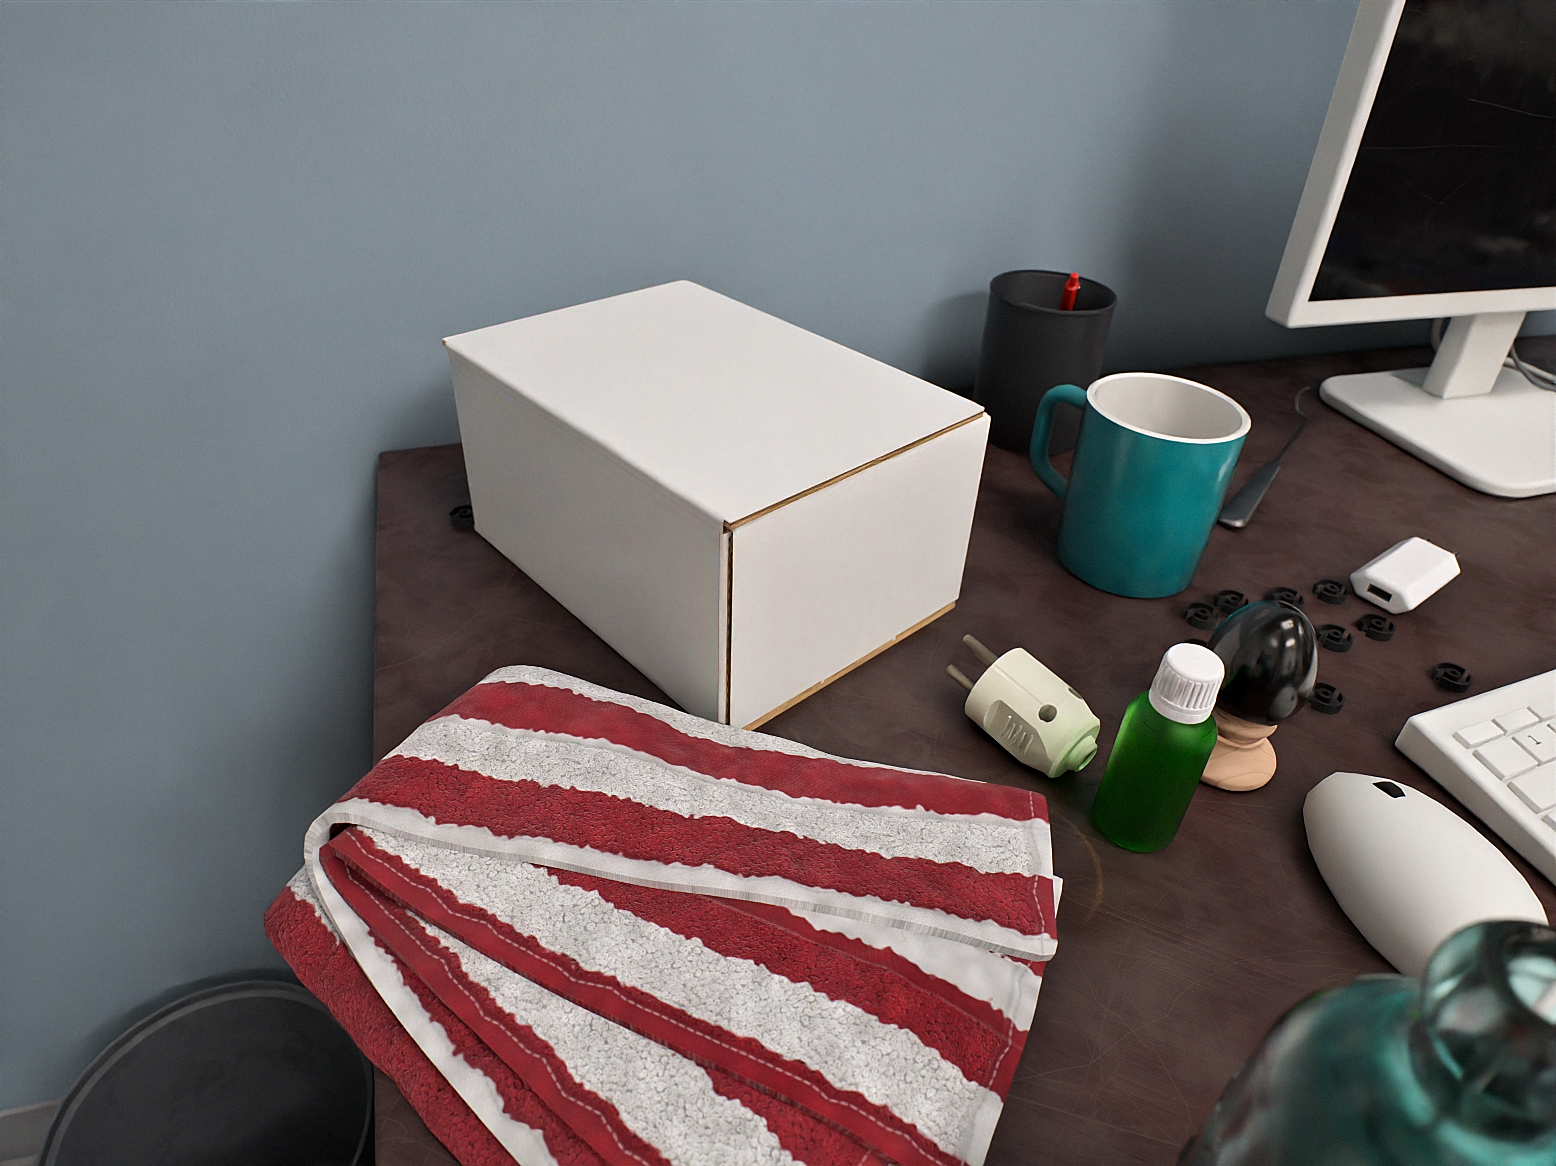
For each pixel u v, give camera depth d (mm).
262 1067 854
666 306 527
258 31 474
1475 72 511
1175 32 626
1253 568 540
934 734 423
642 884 318
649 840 329
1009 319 603
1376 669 470
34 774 672
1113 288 727
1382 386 739
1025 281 651
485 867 320
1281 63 662
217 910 800
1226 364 792
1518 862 372
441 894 310
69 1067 852
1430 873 324
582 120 548
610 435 399
